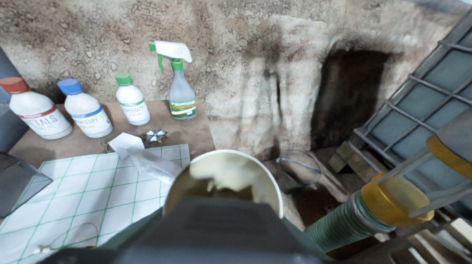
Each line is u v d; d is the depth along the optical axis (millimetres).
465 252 625
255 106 1286
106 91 936
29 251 243
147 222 100
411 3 1284
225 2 893
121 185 337
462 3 1479
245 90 1209
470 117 144
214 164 166
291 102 1419
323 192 1292
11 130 363
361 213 247
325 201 1234
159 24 849
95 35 828
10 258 234
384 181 226
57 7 730
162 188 346
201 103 611
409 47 1590
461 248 634
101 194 318
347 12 1197
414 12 1392
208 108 1155
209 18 911
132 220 293
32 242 251
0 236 250
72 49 850
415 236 604
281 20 1049
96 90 924
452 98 800
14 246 244
